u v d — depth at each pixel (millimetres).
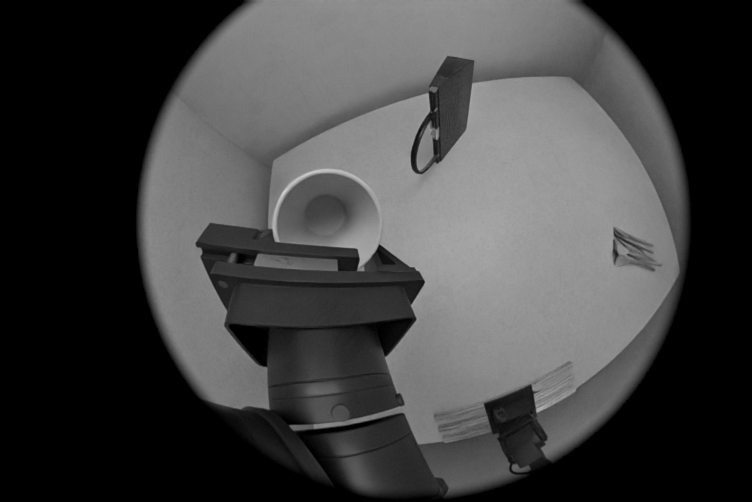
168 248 215
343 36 406
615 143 482
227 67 283
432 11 390
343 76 552
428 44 521
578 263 402
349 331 62
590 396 284
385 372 60
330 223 194
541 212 465
